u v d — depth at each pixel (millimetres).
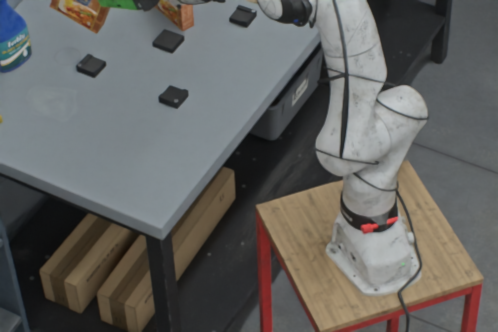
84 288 3643
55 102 3269
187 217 3752
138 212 3011
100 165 3116
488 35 4768
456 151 4375
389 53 4385
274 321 3918
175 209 3014
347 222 2818
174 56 3373
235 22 3447
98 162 3123
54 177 3094
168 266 3134
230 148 3170
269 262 3125
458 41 4751
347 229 2829
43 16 3497
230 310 3672
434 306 3939
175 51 3386
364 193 2738
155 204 3026
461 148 4384
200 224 3769
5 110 3254
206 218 3796
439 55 4630
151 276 3167
